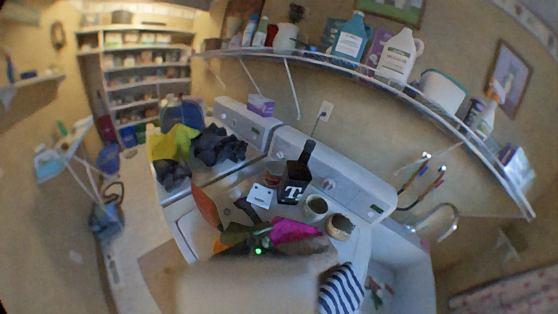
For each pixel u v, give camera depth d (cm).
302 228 35.5
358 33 26.8
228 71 104.6
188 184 40.8
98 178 59.0
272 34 53.9
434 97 20.0
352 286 21.2
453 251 29.8
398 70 24.4
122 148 115.6
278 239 31.0
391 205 38.5
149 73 112.8
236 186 46.9
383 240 55.4
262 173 57.3
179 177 38.5
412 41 18.5
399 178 53.0
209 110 107.2
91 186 42.9
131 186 88.8
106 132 83.4
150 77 111.9
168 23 91.3
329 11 41.9
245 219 36.9
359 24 25.9
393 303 31.7
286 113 83.6
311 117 74.1
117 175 85.2
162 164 37.7
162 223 81.6
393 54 23.5
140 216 73.2
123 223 54.8
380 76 29.4
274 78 79.0
